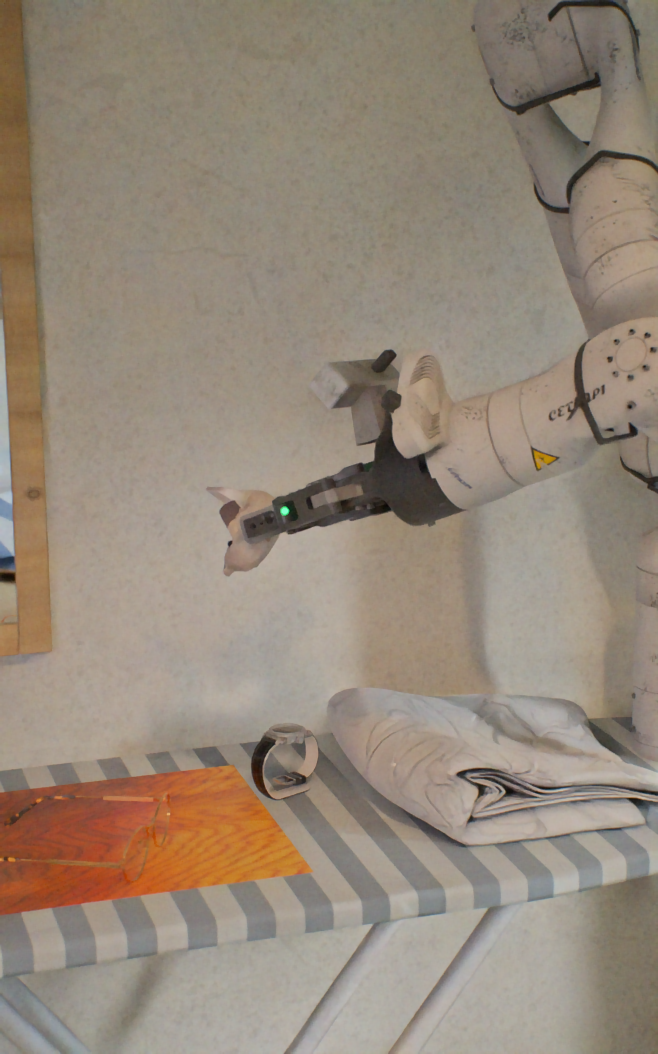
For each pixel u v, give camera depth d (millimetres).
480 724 1735
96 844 1578
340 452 1842
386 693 1731
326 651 1881
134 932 1420
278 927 1449
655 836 1586
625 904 2043
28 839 1590
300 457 1831
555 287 1870
